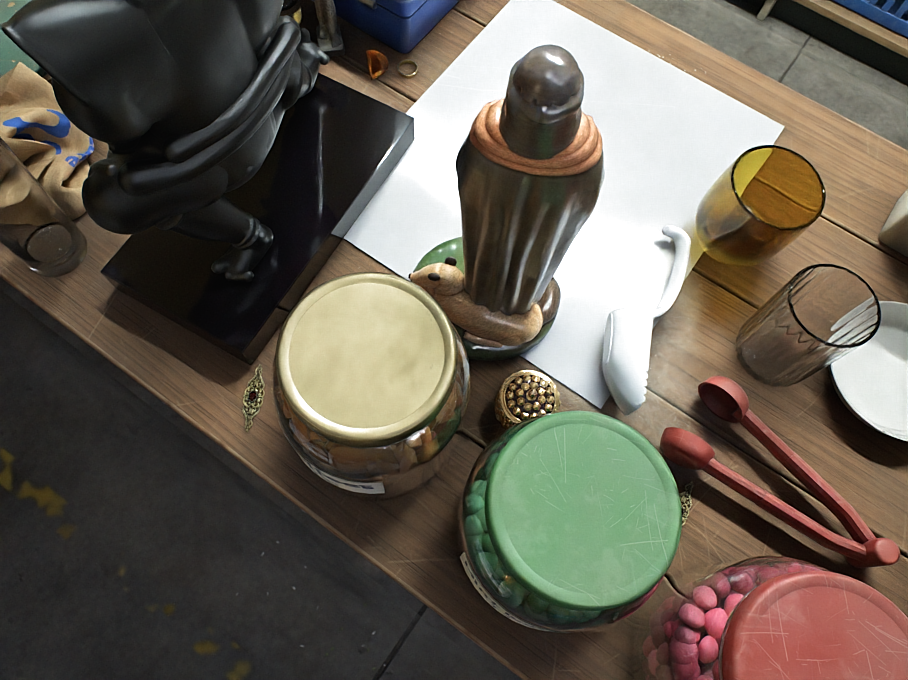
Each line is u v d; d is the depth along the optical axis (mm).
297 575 1355
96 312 578
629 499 387
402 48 680
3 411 1455
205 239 516
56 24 321
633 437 400
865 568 522
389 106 626
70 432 1443
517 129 356
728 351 584
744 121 672
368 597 1344
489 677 1300
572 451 396
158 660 1291
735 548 525
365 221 616
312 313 422
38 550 1355
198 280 556
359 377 408
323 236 573
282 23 463
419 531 521
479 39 699
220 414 549
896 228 607
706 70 696
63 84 331
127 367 561
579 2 725
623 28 713
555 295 567
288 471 535
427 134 653
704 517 532
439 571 511
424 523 524
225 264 542
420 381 409
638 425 558
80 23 328
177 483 1412
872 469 551
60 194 585
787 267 616
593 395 564
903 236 609
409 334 419
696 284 607
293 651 1305
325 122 618
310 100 627
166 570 1350
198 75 392
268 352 570
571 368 572
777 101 685
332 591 1346
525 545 376
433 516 526
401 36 663
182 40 372
